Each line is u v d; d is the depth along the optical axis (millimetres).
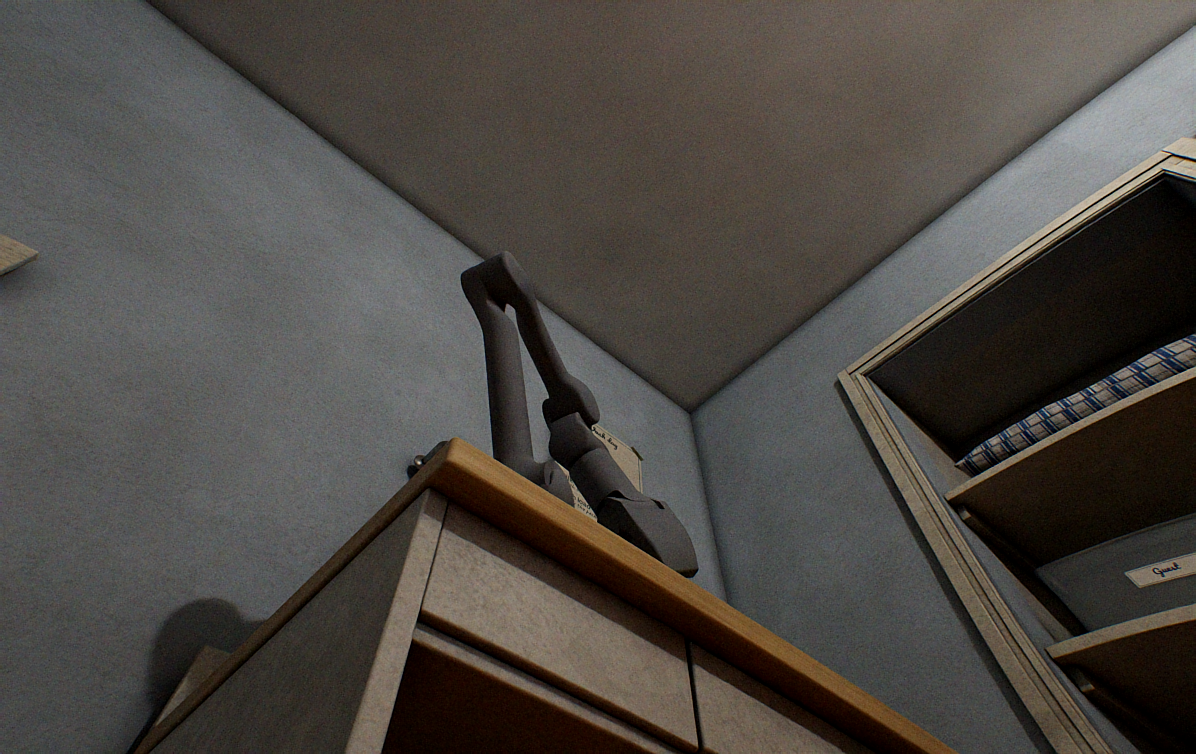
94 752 762
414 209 2002
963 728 1221
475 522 531
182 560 917
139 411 1012
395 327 1560
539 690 481
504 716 488
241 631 909
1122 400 1351
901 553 1485
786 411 2048
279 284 1388
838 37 1760
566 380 987
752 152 1919
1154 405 1337
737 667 658
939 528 1437
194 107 1587
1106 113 1804
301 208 1612
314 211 1641
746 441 2114
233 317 1247
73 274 1096
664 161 1932
